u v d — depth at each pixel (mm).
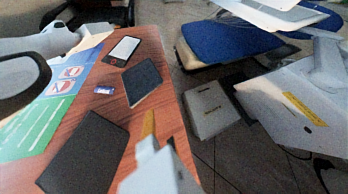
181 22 1651
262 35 953
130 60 401
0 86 126
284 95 401
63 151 200
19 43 179
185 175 104
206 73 912
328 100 300
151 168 98
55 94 286
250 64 1037
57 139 218
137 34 541
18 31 665
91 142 212
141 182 92
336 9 1345
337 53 400
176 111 276
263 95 474
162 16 1776
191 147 539
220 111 598
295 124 376
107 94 296
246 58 1005
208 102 632
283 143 413
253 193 442
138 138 229
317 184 474
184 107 685
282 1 344
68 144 207
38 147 205
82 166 187
